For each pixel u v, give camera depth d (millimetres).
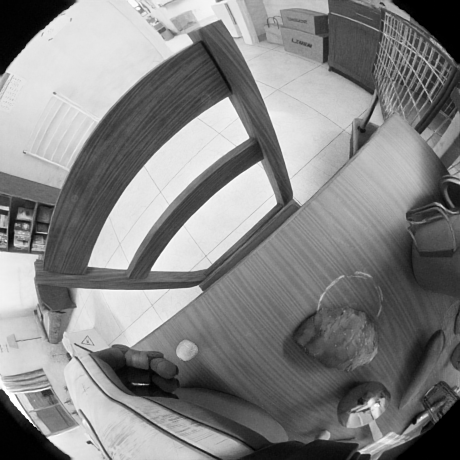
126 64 750
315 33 605
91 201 156
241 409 128
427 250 93
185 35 1737
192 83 123
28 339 1053
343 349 109
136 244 1219
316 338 131
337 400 125
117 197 180
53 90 437
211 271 539
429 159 118
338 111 856
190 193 258
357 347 108
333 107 868
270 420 119
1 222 504
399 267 132
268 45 1101
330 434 105
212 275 521
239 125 1061
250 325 178
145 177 1270
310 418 129
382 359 119
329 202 167
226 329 186
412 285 122
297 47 889
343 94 845
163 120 144
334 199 166
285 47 975
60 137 818
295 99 957
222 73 126
